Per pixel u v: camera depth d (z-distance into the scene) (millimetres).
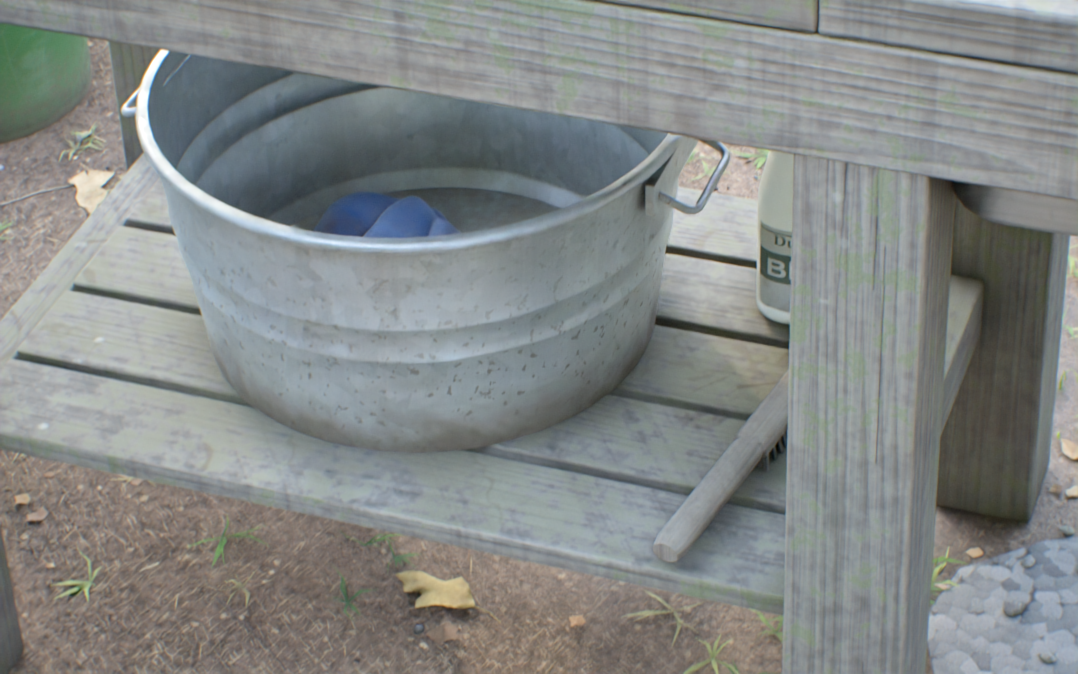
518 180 2491
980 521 2567
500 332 2148
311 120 2450
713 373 2292
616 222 2146
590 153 2438
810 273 1837
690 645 2449
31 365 2328
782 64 1751
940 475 2562
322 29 1855
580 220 2110
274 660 2449
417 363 2151
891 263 1811
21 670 2448
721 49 1760
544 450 2220
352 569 2540
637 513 2157
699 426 2238
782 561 2108
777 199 2272
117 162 3083
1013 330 2443
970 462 2542
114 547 2574
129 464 2231
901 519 1931
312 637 2471
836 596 1992
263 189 2435
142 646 2468
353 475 2203
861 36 1720
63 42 3114
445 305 2115
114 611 2505
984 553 2532
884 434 1893
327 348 2158
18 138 3124
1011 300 2425
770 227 2287
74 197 3031
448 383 2172
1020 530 2556
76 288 2423
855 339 1856
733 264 2426
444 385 2172
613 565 2116
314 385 2195
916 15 1699
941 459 2551
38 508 2621
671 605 2490
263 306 2157
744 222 2462
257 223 2091
